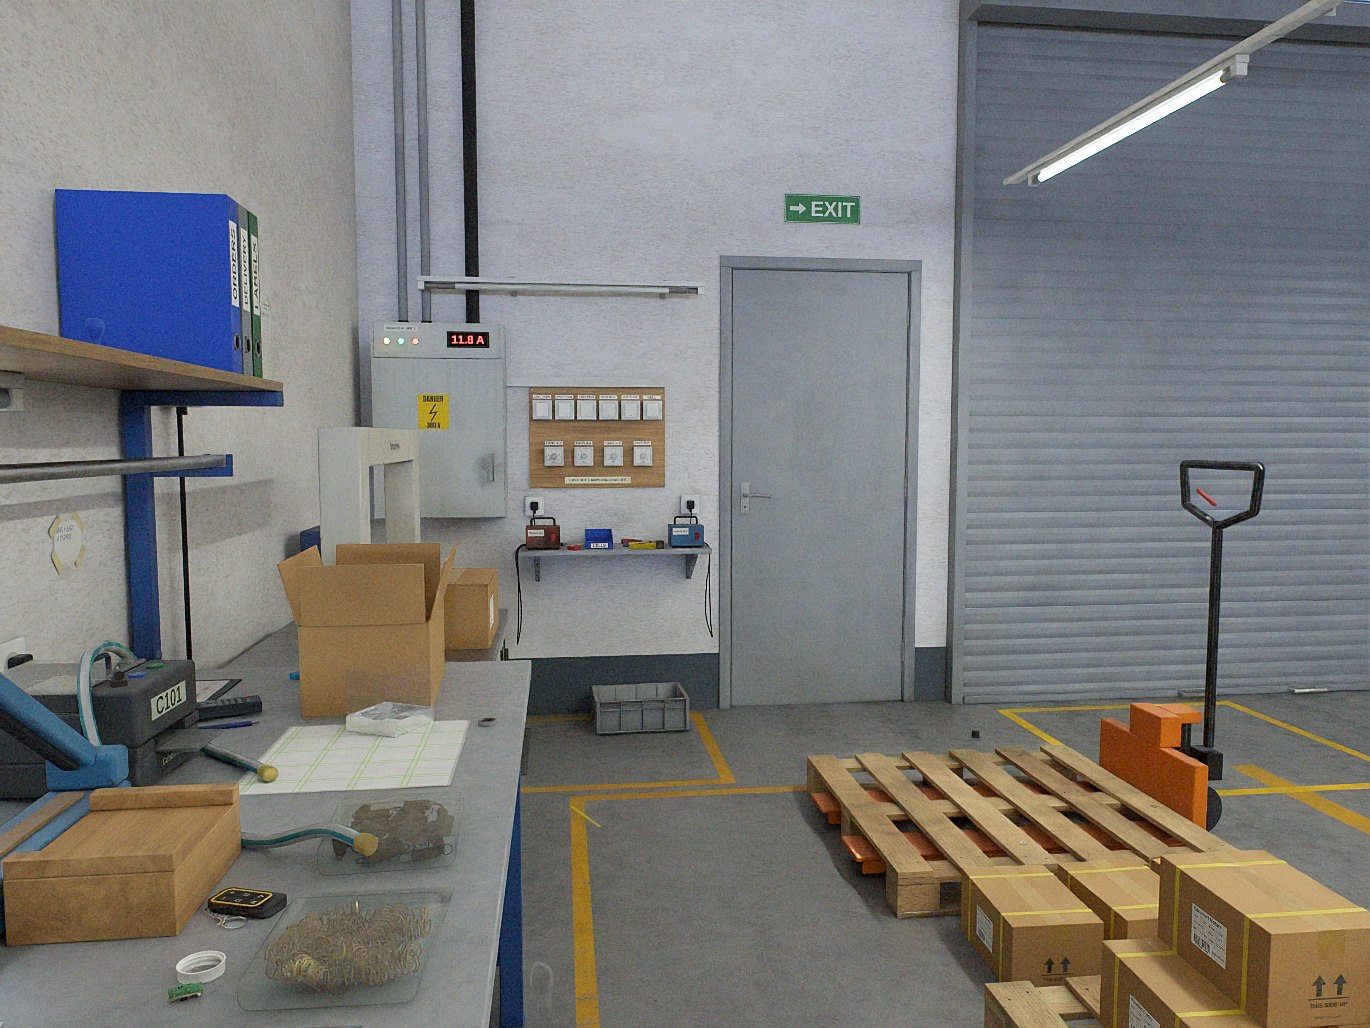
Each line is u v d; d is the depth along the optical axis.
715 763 3.979
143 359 1.380
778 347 4.695
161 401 2.013
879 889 2.866
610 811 3.466
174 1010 0.850
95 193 1.759
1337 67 4.928
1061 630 4.910
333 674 1.746
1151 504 4.940
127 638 2.042
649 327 4.607
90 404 1.891
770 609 4.790
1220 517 4.984
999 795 3.302
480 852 1.175
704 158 4.580
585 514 4.636
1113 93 4.792
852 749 4.159
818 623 4.826
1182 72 4.823
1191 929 1.879
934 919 2.687
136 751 1.335
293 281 3.352
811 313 4.703
